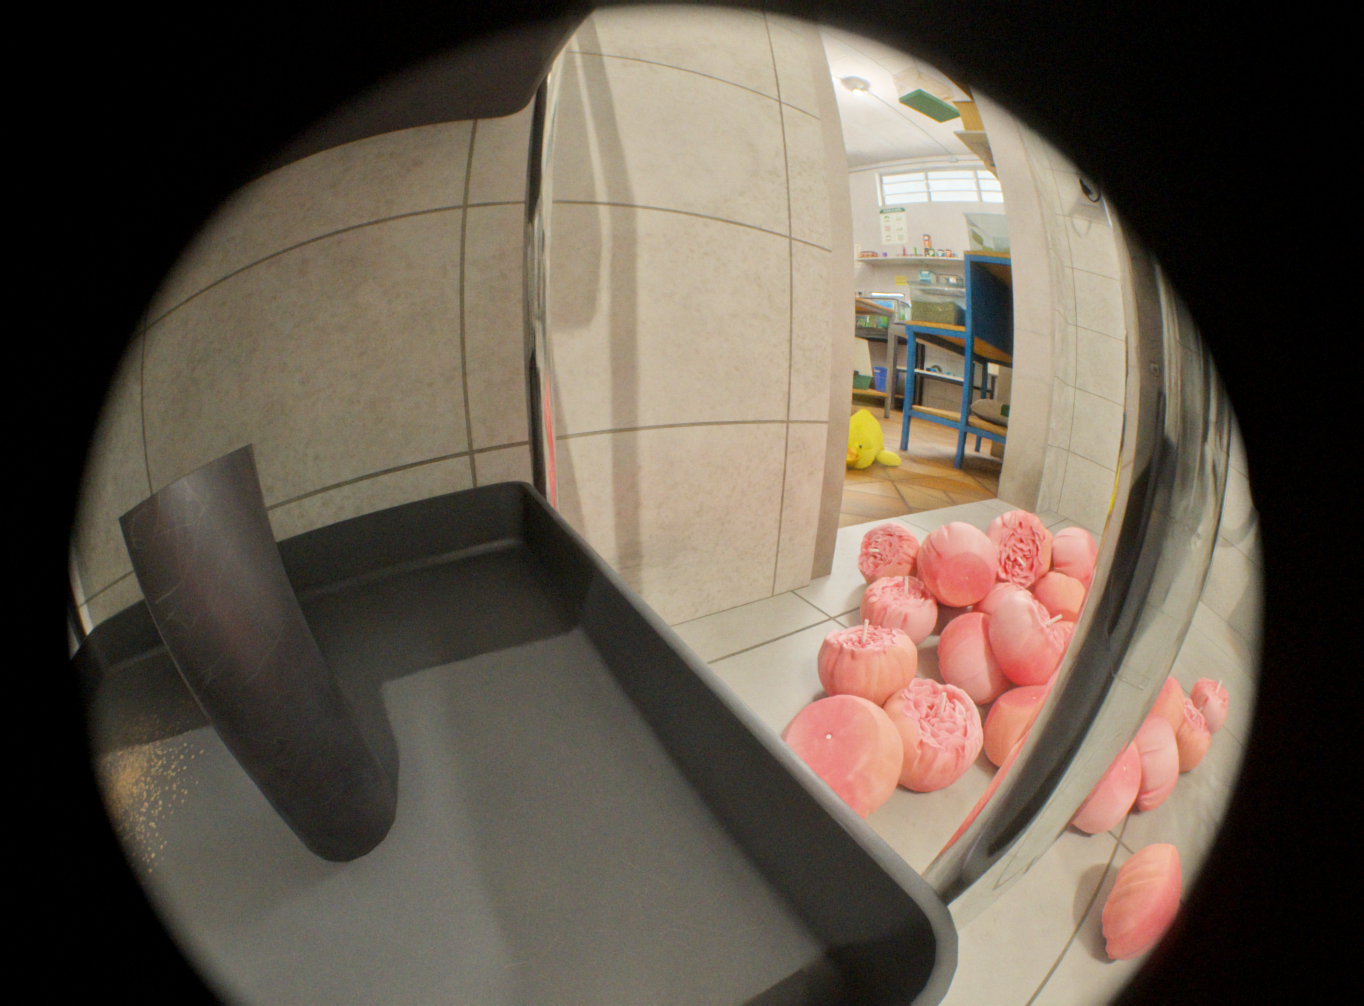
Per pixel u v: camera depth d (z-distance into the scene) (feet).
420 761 0.471
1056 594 1.100
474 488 0.951
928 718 0.902
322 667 0.339
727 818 0.394
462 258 0.757
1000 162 1.521
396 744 0.490
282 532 0.824
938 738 0.849
